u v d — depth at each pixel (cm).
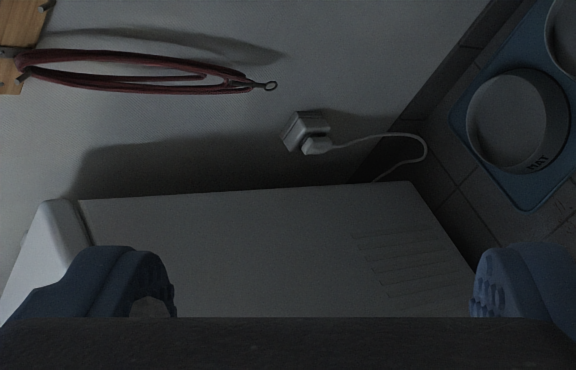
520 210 139.9
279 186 153.3
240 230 121.1
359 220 138.6
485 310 10.6
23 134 106.9
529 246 10.0
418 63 140.4
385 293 128.1
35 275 108.2
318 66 126.6
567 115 131.4
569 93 131.9
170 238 112.5
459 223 152.2
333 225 133.8
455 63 145.1
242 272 115.0
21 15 88.5
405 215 147.0
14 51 91.9
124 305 9.4
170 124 120.6
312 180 157.8
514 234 142.4
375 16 122.9
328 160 154.1
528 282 9.2
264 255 119.9
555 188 134.1
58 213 105.4
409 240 141.8
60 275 101.2
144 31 101.8
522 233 141.0
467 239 150.9
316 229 130.7
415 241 142.5
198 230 116.5
